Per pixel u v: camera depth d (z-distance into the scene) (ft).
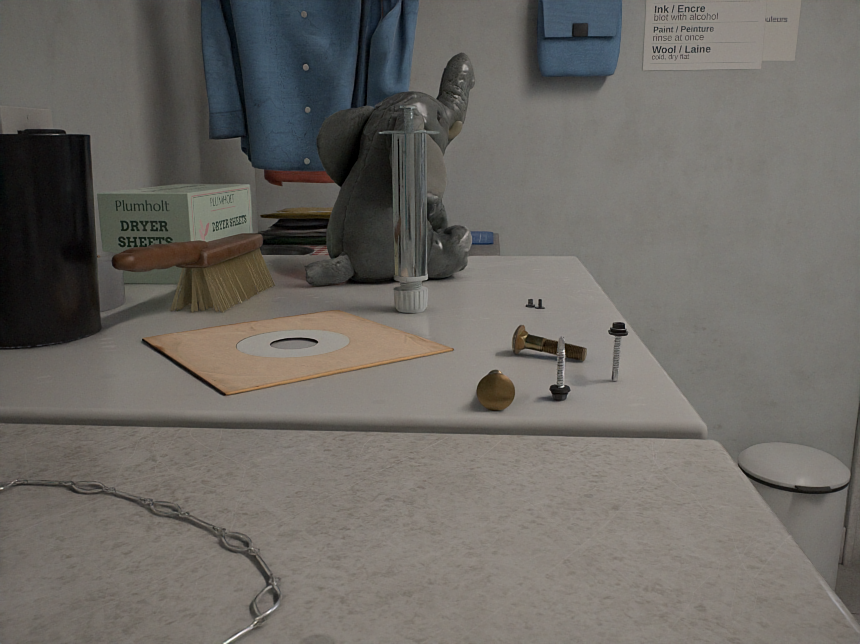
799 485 5.833
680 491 1.161
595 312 2.402
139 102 4.440
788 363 6.609
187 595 0.901
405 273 2.371
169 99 4.852
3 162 1.906
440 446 1.341
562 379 1.571
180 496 1.156
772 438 6.766
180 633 0.830
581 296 2.656
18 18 3.299
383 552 0.993
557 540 1.020
